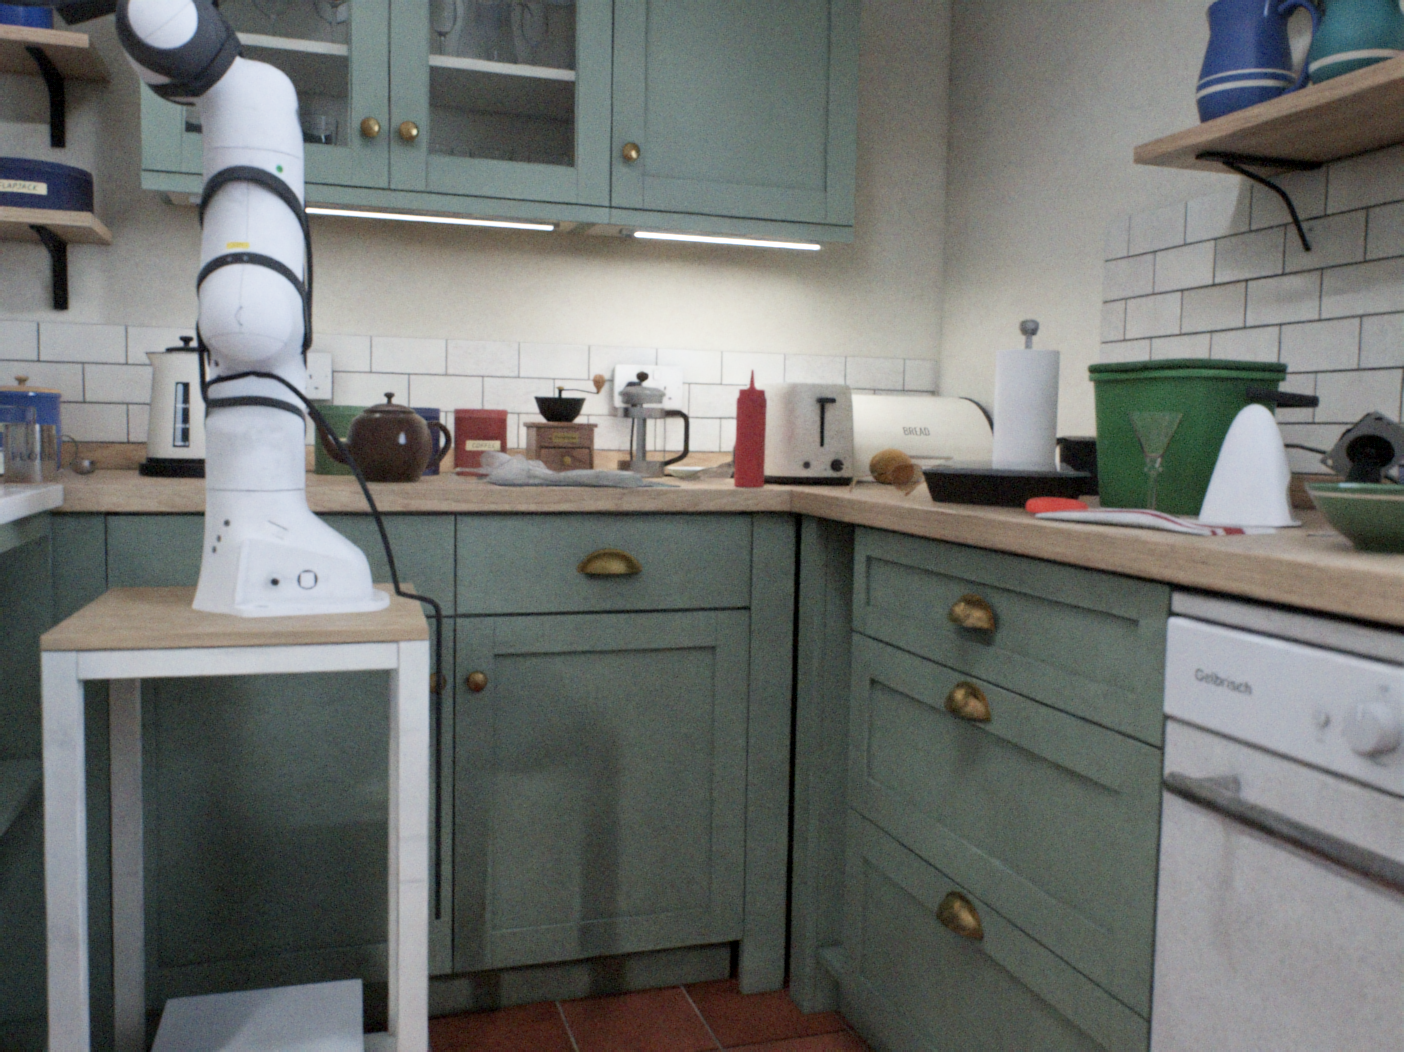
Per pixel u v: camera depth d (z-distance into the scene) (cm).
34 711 175.6
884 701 180.8
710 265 266.6
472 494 192.7
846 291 277.2
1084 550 128.8
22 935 177.4
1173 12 207.5
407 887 133.8
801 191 236.9
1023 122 251.7
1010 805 147.9
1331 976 99.1
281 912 191.1
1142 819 122.9
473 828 198.8
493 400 253.0
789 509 209.8
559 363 256.7
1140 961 123.3
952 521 155.6
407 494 189.6
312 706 190.2
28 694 175.2
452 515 194.0
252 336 131.1
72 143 226.3
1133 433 162.6
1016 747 146.6
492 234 251.5
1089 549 128.0
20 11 207.4
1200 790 105.4
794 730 281.3
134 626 128.2
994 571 149.8
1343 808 97.9
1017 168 253.9
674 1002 212.9
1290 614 103.7
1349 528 107.3
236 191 136.0
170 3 127.8
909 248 281.3
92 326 228.6
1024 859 145.0
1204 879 113.3
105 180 228.5
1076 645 134.9
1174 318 205.8
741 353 269.2
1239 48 166.8
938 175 282.2
